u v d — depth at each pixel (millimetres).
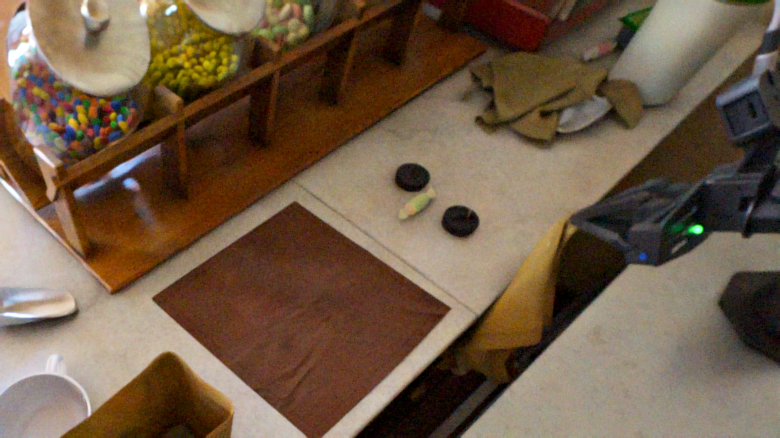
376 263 607
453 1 802
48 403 499
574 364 712
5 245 606
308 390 523
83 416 490
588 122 714
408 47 758
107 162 505
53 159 469
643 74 735
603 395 689
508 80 762
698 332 744
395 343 553
